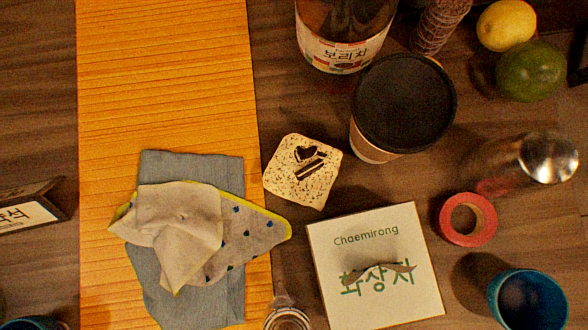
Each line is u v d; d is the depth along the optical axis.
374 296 0.361
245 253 0.438
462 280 0.442
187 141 0.480
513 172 0.360
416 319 0.357
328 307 0.362
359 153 0.442
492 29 0.438
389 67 0.336
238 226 0.452
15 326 0.418
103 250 0.462
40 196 0.431
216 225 0.438
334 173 0.427
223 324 0.438
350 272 0.362
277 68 0.494
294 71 0.492
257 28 0.504
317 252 0.370
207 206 0.455
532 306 0.414
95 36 0.509
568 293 0.435
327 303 0.362
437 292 0.360
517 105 0.473
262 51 0.499
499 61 0.443
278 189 0.427
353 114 0.338
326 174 0.428
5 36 0.517
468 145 0.467
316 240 0.372
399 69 0.336
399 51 0.491
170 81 0.494
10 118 0.498
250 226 0.453
